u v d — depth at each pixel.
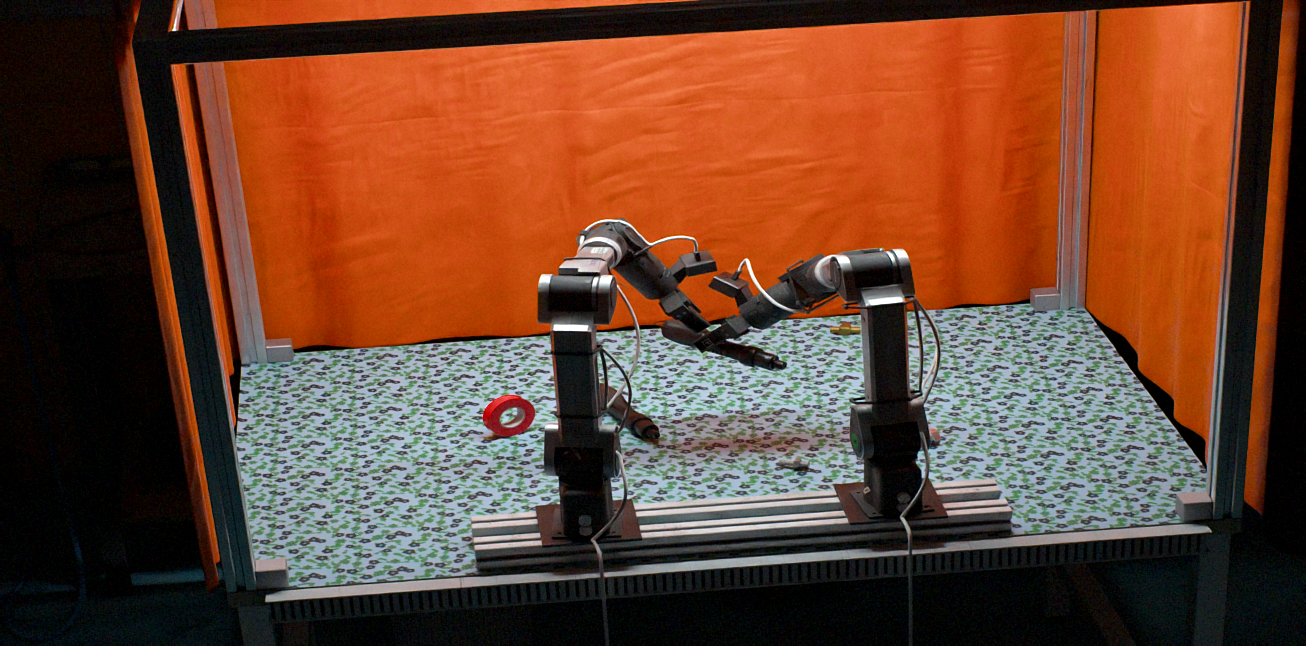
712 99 4.145
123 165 4.920
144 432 5.178
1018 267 4.350
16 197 5.050
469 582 3.511
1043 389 4.038
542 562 3.542
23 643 4.734
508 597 3.520
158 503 4.873
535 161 4.167
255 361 4.248
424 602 3.507
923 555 3.552
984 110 4.193
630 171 4.188
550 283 3.425
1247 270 3.408
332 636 4.719
